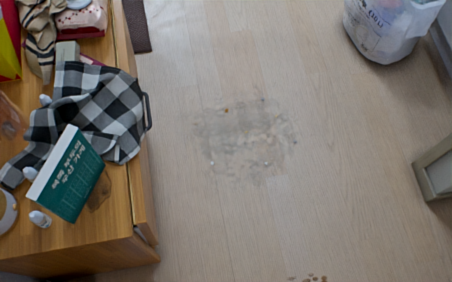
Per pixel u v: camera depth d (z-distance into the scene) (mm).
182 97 1478
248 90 1488
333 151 1399
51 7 928
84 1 933
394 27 1319
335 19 1606
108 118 893
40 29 937
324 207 1327
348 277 1246
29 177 792
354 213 1319
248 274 1249
